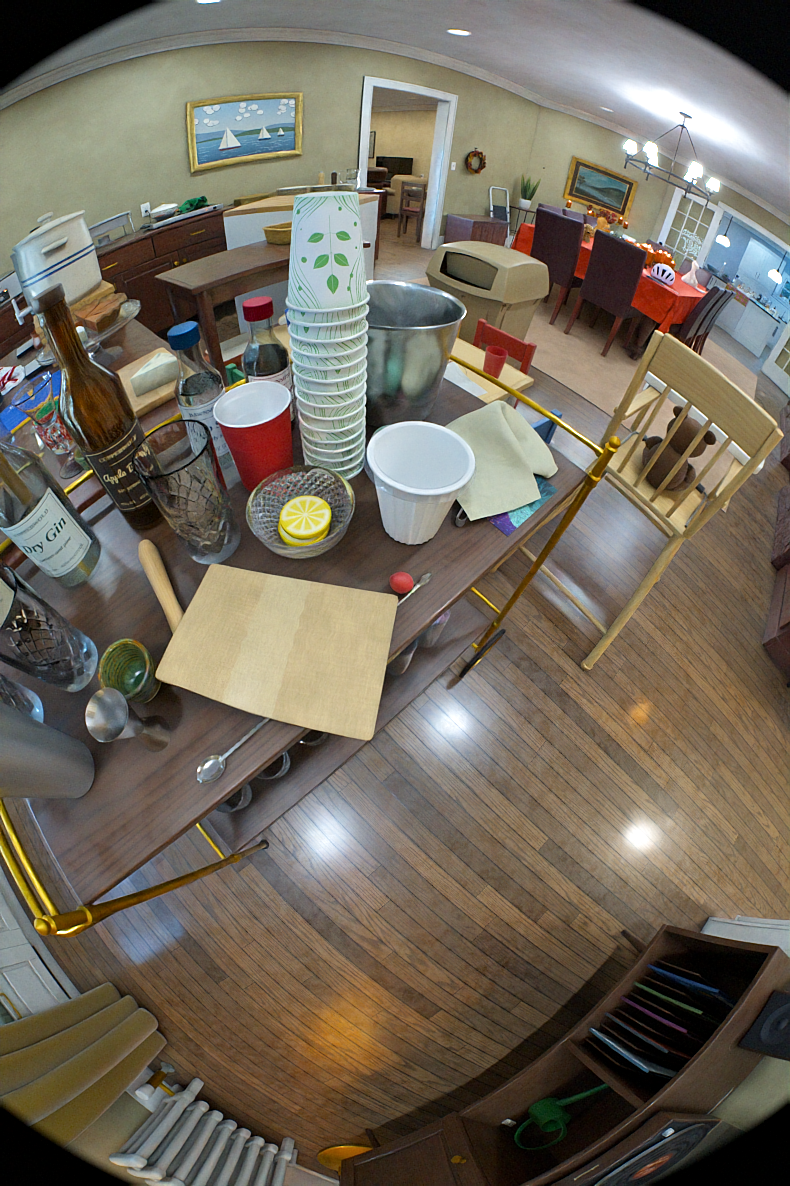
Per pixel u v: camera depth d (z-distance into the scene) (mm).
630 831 1019
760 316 3519
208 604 382
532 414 1936
